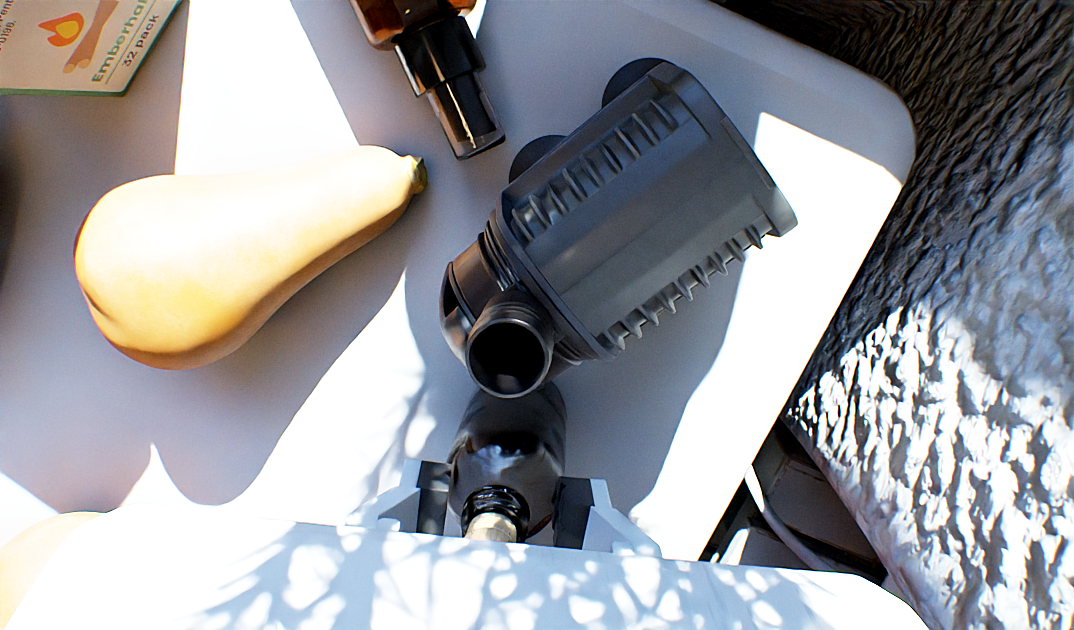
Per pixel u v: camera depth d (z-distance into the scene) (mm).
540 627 157
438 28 238
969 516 223
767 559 404
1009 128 289
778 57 265
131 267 228
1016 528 204
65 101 283
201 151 285
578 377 298
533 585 169
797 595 178
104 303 233
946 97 350
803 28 605
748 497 428
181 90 279
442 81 241
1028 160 268
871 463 287
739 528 411
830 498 393
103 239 231
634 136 193
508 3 265
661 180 188
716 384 295
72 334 307
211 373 307
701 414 299
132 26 254
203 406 311
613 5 263
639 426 302
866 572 404
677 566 183
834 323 367
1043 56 286
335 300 296
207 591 153
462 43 242
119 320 234
